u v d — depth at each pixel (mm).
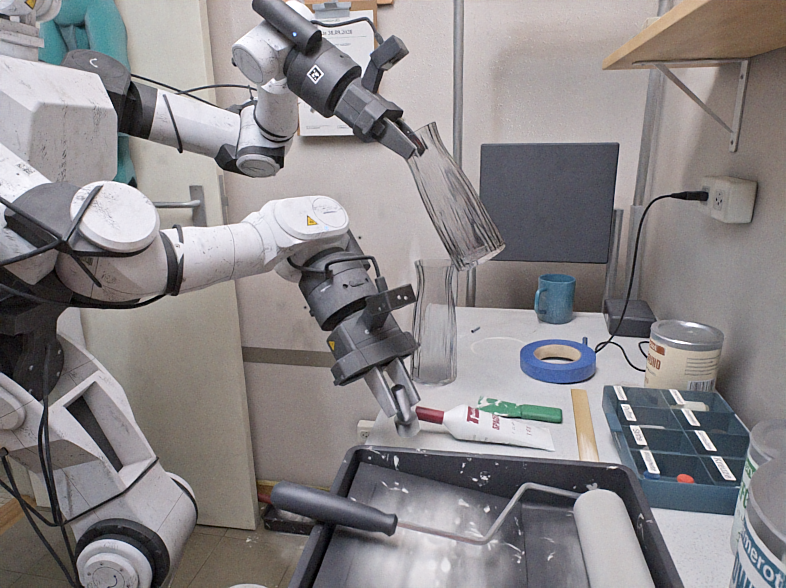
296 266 681
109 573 782
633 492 540
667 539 556
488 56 1358
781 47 737
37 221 465
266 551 1636
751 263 803
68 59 829
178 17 1294
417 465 616
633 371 947
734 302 856
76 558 813
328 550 491
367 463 624
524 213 1243
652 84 1095
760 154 788
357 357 639
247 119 982
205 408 1608
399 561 494
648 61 858
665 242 1233
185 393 1604
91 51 876
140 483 837
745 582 390
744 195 797
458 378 932
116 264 518
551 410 796
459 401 852
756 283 785
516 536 552
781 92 733
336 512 491
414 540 518
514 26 1328
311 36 713
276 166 989
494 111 1393
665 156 1259
